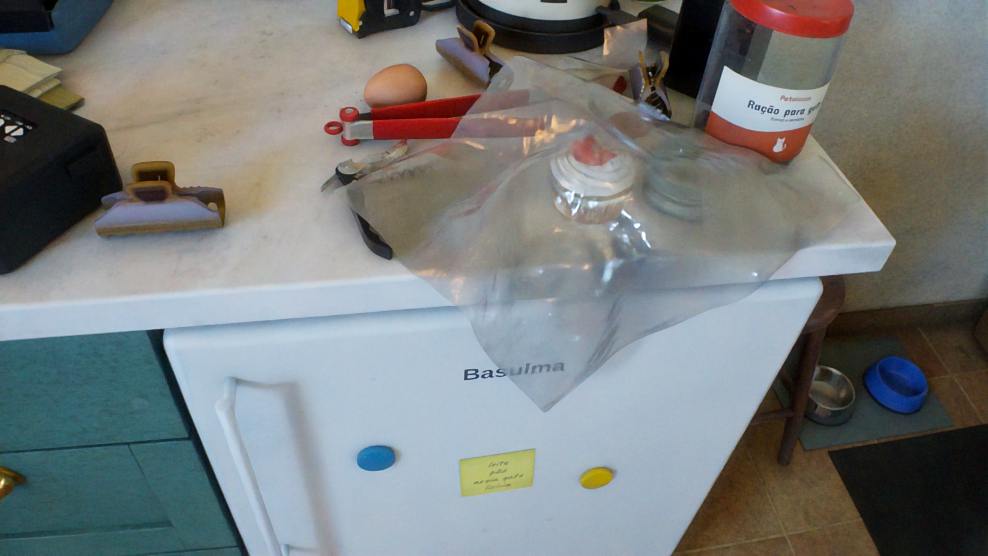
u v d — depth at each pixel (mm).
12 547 720
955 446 1523
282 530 755
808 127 585
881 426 1550
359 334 556
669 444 762
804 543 1348
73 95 628
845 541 1355
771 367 691
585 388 659
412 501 754
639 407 698
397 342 568
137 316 487
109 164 526
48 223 494
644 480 812
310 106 647
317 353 562
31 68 629
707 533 1354
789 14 508
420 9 762
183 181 562
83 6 707
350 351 567
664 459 785
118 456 633
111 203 515
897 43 1155
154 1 781
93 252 501
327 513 744
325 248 520
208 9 772
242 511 714
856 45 1146
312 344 553
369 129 599
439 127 605
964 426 1565
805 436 1520
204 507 718
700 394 702
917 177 1395
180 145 595
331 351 563
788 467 1467
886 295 1666
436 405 638
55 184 487
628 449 754
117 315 483
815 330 1151
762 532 1361
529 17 728
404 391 615
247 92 658
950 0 1108
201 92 654
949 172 1401
